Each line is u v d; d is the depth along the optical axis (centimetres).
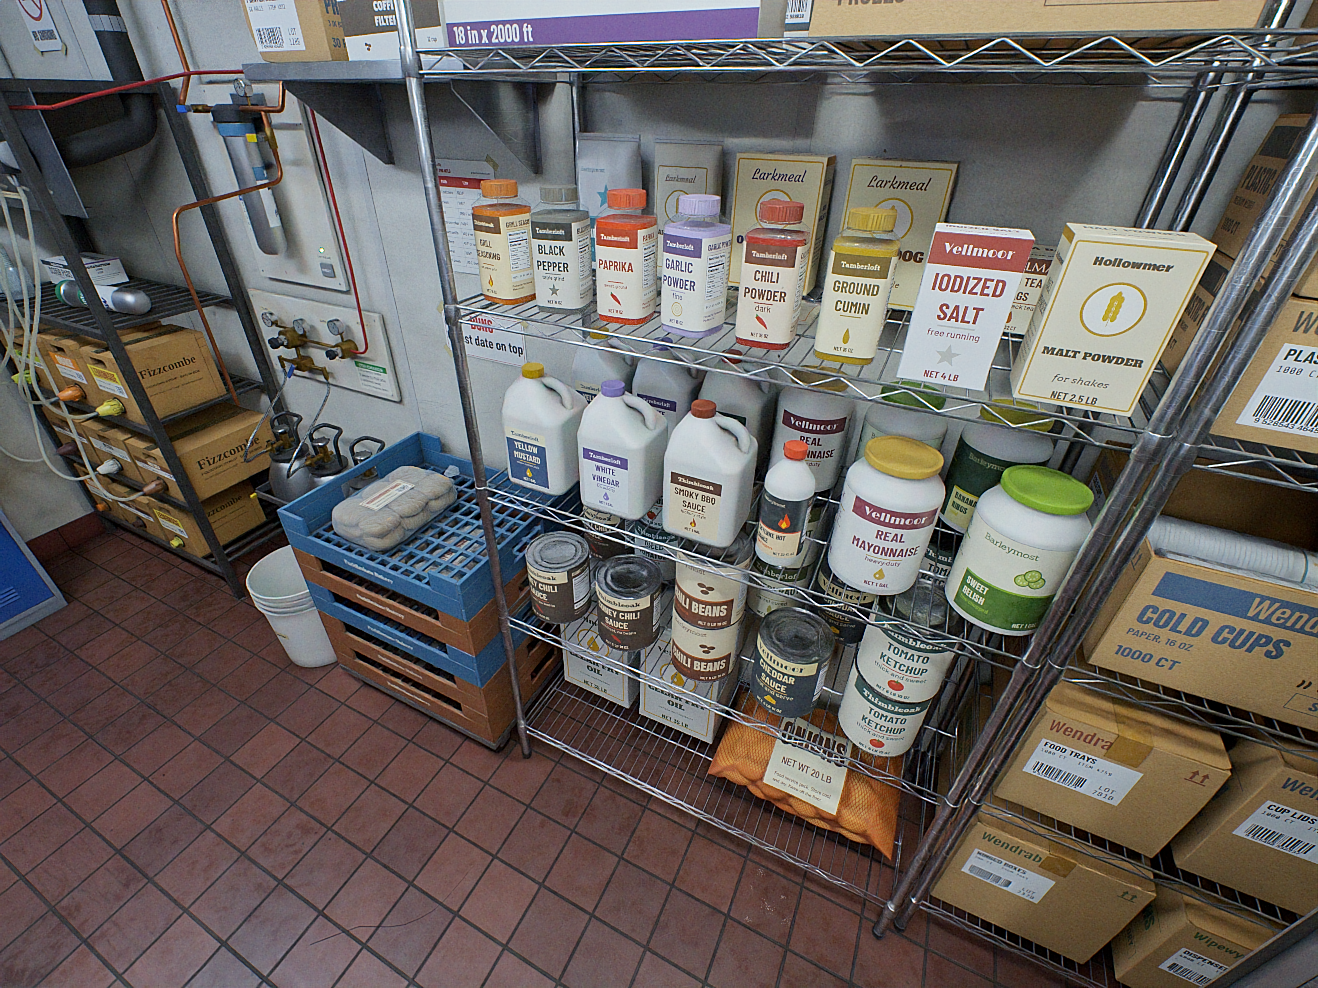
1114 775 100.4
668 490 110.1
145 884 152.9
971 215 106.0
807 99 108.4
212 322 233.8
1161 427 67.0
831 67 65.2
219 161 186.9
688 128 120.2
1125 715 99.6
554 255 96.3
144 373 198.8
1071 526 83.9
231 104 159.5
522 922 147.3
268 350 225.8
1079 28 57.9
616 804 172.7
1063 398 73.6
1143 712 100.1
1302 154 52.2
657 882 155.4
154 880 153.7
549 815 169.8
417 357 190.0
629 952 142.4
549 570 140.2
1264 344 65.8
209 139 184.0
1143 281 64.6
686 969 139.7
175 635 224.5
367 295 186.4
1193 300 87.5
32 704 197.8
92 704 198.2
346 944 142.8
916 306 75.7
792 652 120.2
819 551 156.8
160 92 176.2
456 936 144.6
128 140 174.6
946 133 101.9
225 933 144.2
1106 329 68.1
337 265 182.7
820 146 111.3
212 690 203.8
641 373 134.0
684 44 70.5
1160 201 91.2
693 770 181.9
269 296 205.6
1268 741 91.2
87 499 266.4
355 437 228.0
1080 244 65.3
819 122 109.5
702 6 71.5
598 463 114.7
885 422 113.7
